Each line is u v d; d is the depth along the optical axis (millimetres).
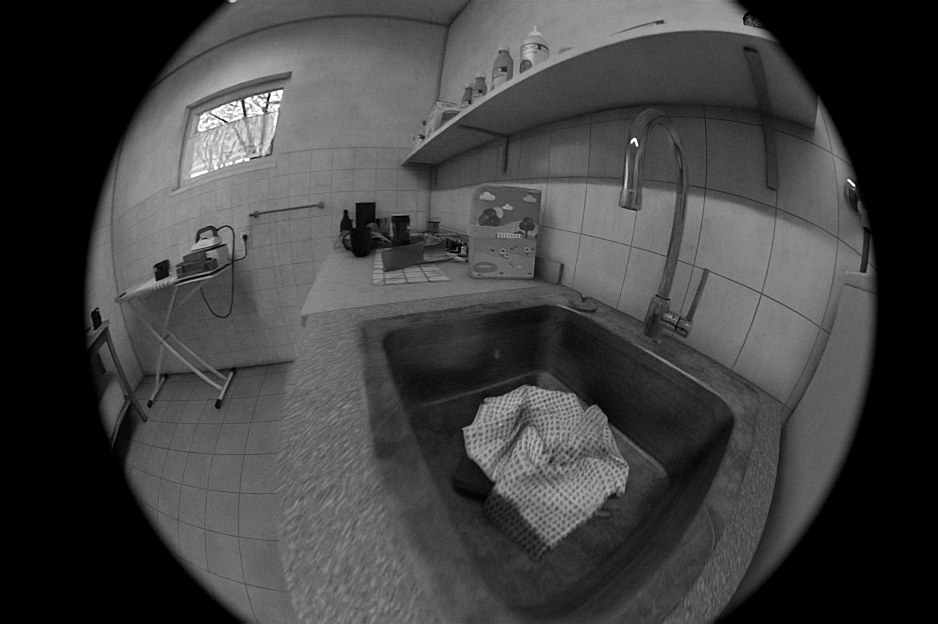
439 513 125
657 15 154
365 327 354
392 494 132
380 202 1471
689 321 302
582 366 469
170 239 664
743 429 154
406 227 1011
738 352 264
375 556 87
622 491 231
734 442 143
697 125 248
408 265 692
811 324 120
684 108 255
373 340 323
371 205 1371
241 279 1135
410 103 1271
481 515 247
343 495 123
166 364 791
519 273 669
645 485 265
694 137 265
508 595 137
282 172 1059
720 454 149
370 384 238
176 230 685
